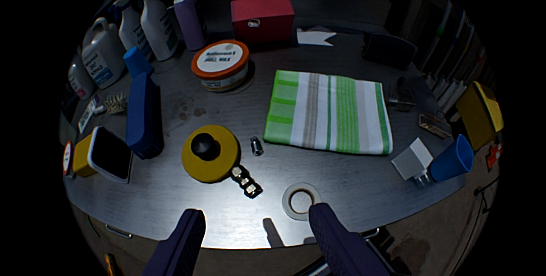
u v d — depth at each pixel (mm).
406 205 259
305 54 432
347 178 288
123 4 244
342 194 276
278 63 414
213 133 305
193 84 386
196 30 395
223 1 445
